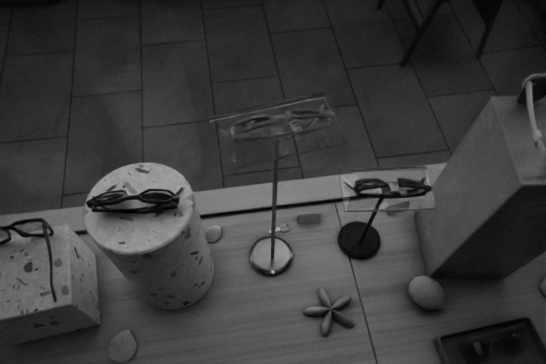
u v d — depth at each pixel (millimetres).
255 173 1543
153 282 592
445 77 1770
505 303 725
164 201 494
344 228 782
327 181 967
